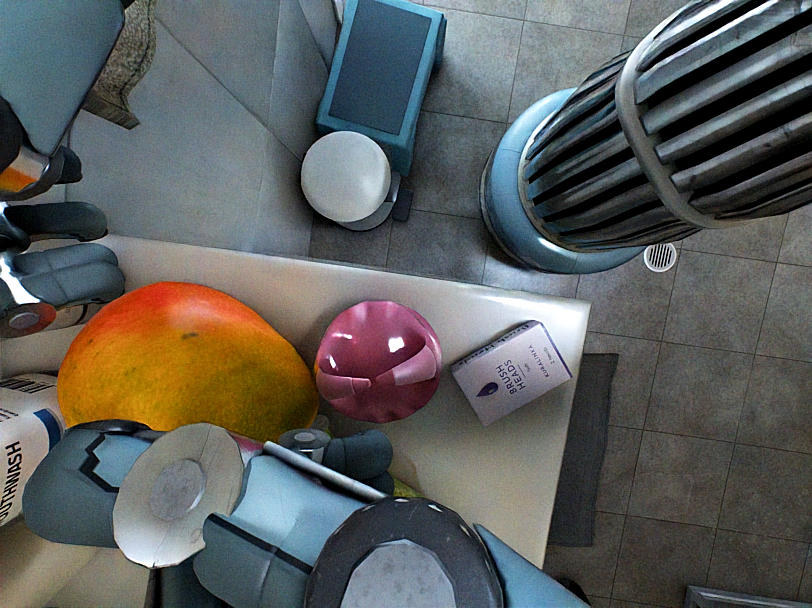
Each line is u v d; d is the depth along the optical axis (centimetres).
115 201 37.9
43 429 22.9
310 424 24.5
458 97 109.3
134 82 28.0
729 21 37.4
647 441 119.3
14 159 7.2
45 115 7.5
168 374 18.9
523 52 108.4
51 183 8.6
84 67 7.7
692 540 122.4
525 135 87.0
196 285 23.4
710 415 118.8
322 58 98.6
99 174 35.7
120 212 38.7
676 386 117.8
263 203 74.3
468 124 110.0
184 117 46.6
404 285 28.9
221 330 21.1
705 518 121.9
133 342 19.0
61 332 28.9
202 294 22.6
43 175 8.2
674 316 115.8
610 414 118.4
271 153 74.5
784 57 32.8
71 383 18.8
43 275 12.3
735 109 37.2
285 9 71.5
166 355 19.1
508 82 109.1
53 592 25.7
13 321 11.5
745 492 121.2
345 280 28.8
